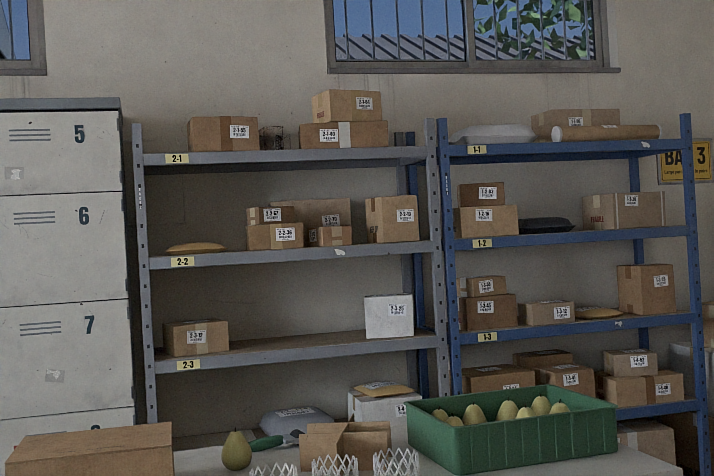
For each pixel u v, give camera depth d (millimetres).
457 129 3878
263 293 3630
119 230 3032
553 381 3529
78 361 2987
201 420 3551
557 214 4002
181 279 3541
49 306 2965
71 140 2995
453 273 3364
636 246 4062
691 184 3659
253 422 3608
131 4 3509
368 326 3358
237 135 3201
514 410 1986
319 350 3218
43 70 3395
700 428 3661
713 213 4228
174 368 3076
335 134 3308
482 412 1976
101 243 3015
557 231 3551
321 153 3234
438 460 1803
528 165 3968
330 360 3701
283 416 3322
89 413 2994
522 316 3570
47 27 3421
